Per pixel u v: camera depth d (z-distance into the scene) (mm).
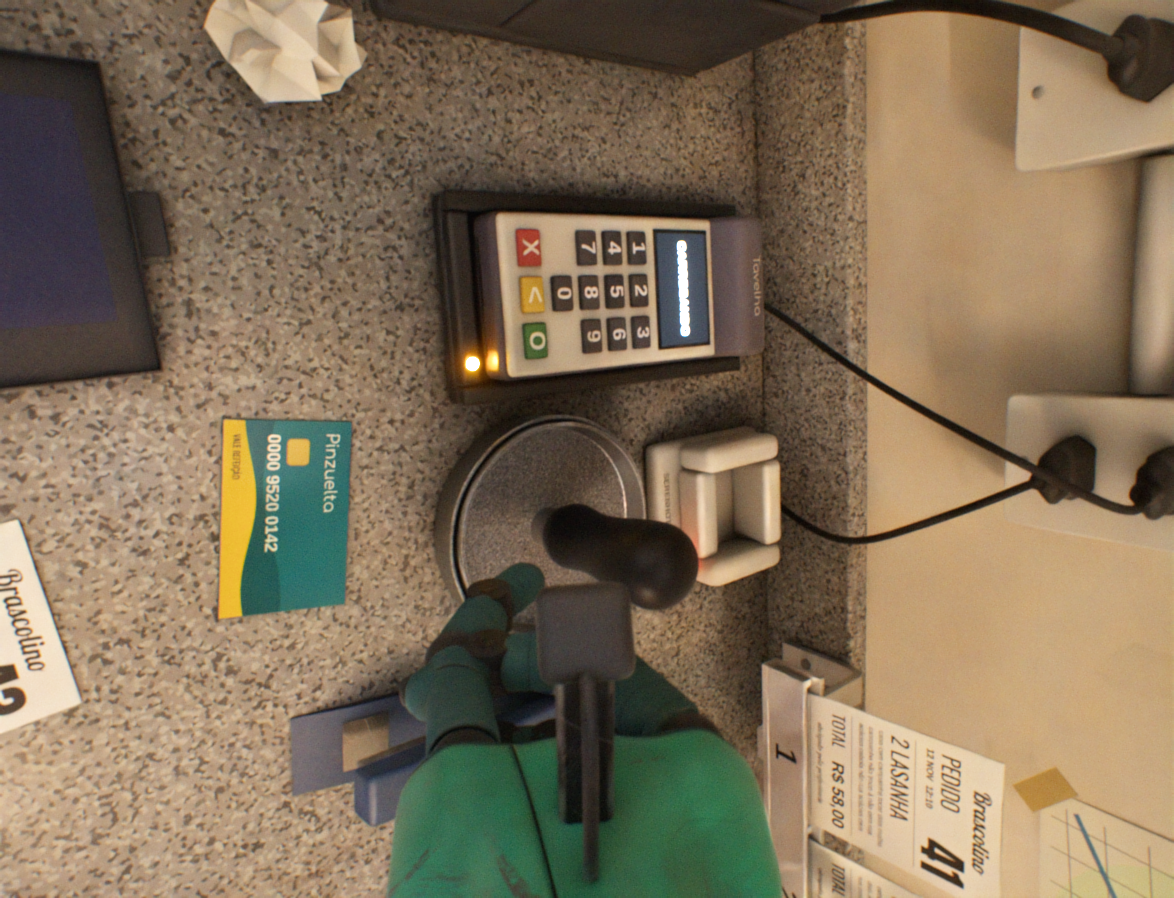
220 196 294
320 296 321
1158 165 356
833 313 442
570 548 347
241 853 326
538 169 378
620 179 410
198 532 302
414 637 364
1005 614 474
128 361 278
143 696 296
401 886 162
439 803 168
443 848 162
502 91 362
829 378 451
